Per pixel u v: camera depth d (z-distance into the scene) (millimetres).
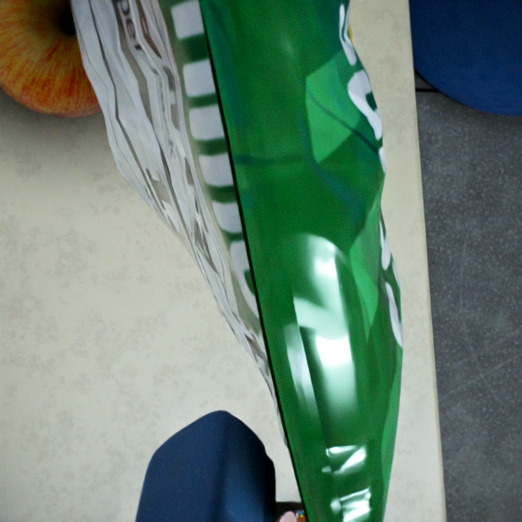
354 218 110
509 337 1400
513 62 1164
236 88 89
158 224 429
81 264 414
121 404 419
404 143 481
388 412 119
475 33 1155
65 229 412
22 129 406
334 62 115
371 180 116
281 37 99
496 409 1386
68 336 411
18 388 402
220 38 87
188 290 433
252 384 444
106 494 415
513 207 1410
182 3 101
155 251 428
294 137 104
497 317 1392
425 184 1350
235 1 95
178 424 429
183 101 111
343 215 107
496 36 1131
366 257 114
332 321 108
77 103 367
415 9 1218
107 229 419
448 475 1350
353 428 111
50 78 352
